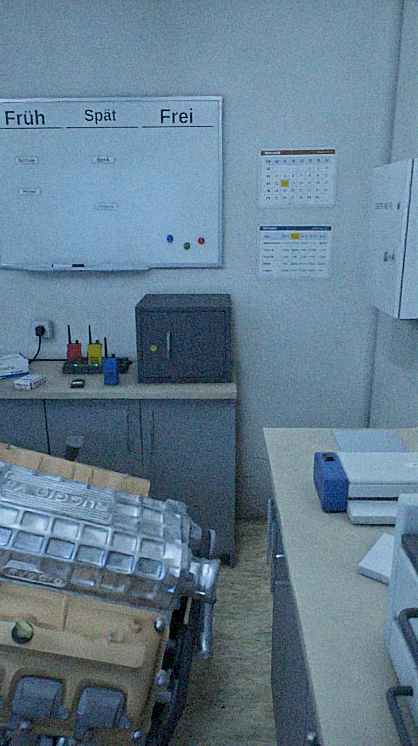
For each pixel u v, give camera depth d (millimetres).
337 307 2372
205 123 2160
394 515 973
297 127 2171
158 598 1349
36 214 2272
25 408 2094
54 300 2387
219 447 2125
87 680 1185
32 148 2199
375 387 2406
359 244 2295
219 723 1607
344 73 2113
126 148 2192
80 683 1178
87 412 2094
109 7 2065
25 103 2152
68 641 1164
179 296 2276
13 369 2205
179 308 2044
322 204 2250
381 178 1796
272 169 2215
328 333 2406
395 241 1653
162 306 2043
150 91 2144
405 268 1633
